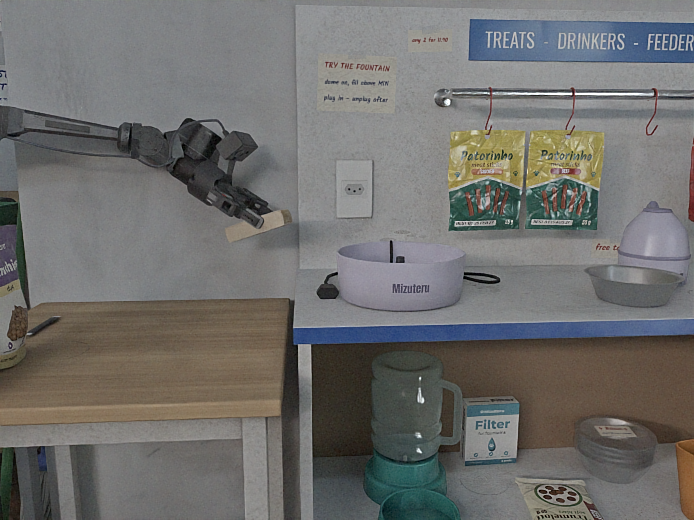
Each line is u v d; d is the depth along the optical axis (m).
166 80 1.102
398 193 1.153
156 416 0.689
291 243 1.177
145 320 1.023
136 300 1.174
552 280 1.065
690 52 1.143
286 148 1.142
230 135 1.020
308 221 1.150
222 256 1.171
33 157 1.109
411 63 1.110
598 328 0.818
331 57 1.096
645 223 1.015
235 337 0.931
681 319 0.825
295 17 1.080
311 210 1.146
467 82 1.124
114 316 1.048
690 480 1.020
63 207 1.130
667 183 1.192
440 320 0.816
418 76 1.115
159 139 1.042
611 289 0.889
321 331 0.788
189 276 1.174
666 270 0.997
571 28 1.118
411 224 1.167
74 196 1.128
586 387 1.262
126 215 1.142
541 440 1.277
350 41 1.094
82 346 0.888
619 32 1.126
